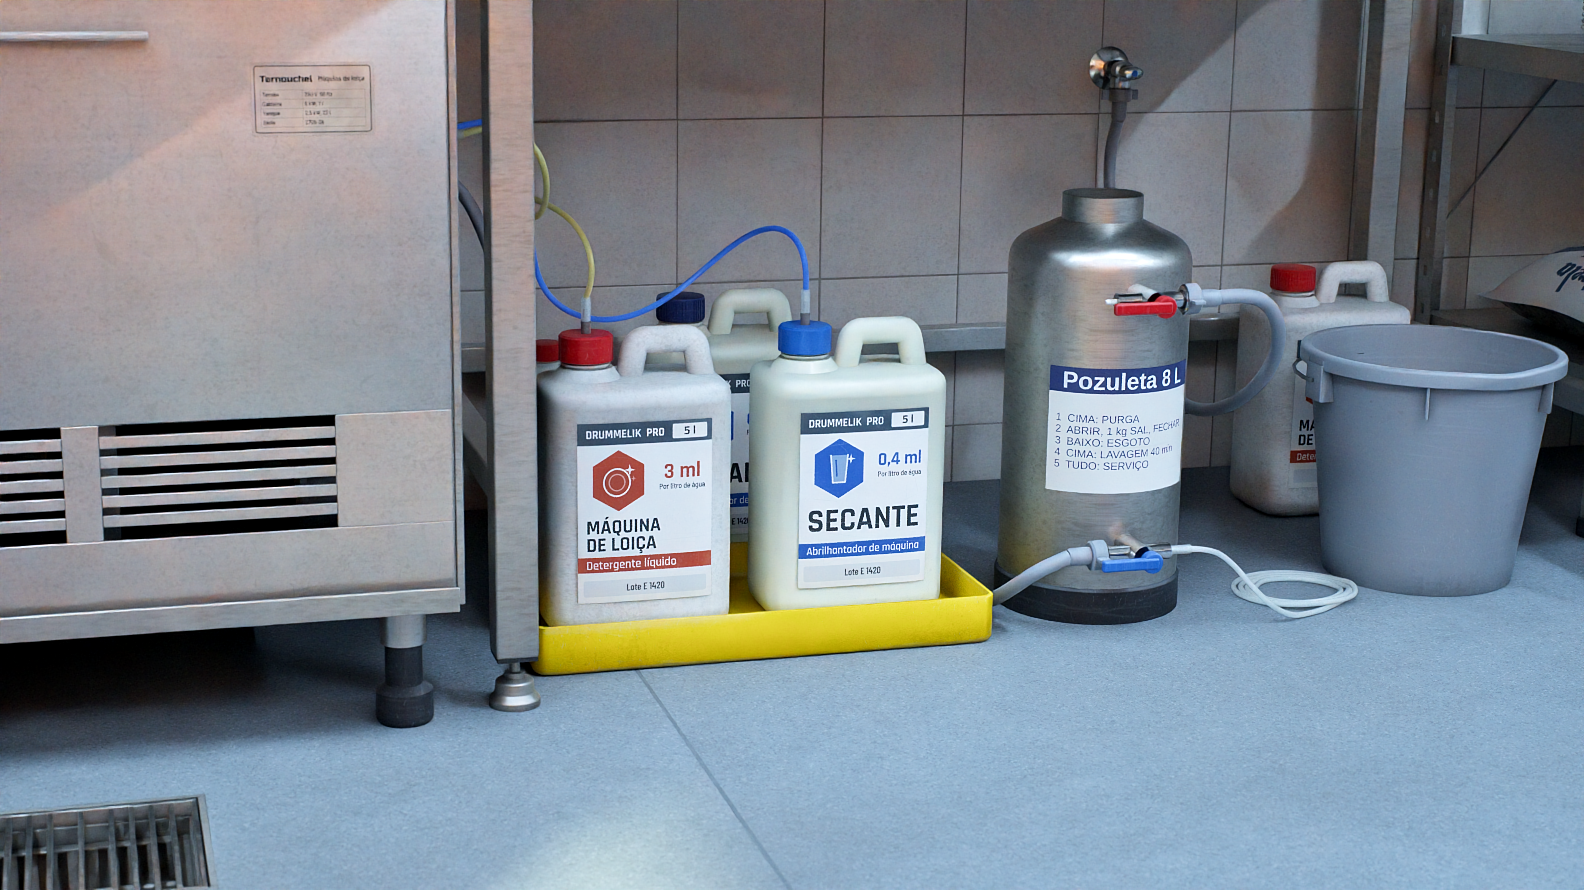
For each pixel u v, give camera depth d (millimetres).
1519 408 2565
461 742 2152
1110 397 2458
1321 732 2209
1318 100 3103
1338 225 3152
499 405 2163
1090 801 2038
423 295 2071
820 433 2411
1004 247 3030
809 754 2136
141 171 1983
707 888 1854
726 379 2639
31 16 1932
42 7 1933
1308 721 2237
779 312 2696
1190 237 3098
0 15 1925
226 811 1990
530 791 2042
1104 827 1983
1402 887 1875
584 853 1916
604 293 2901
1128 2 3001
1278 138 3100
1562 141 3216
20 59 1937
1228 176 3093
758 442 2460
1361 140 3080
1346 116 3119
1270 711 2262
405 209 2050
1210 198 3093
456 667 2351
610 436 2351
